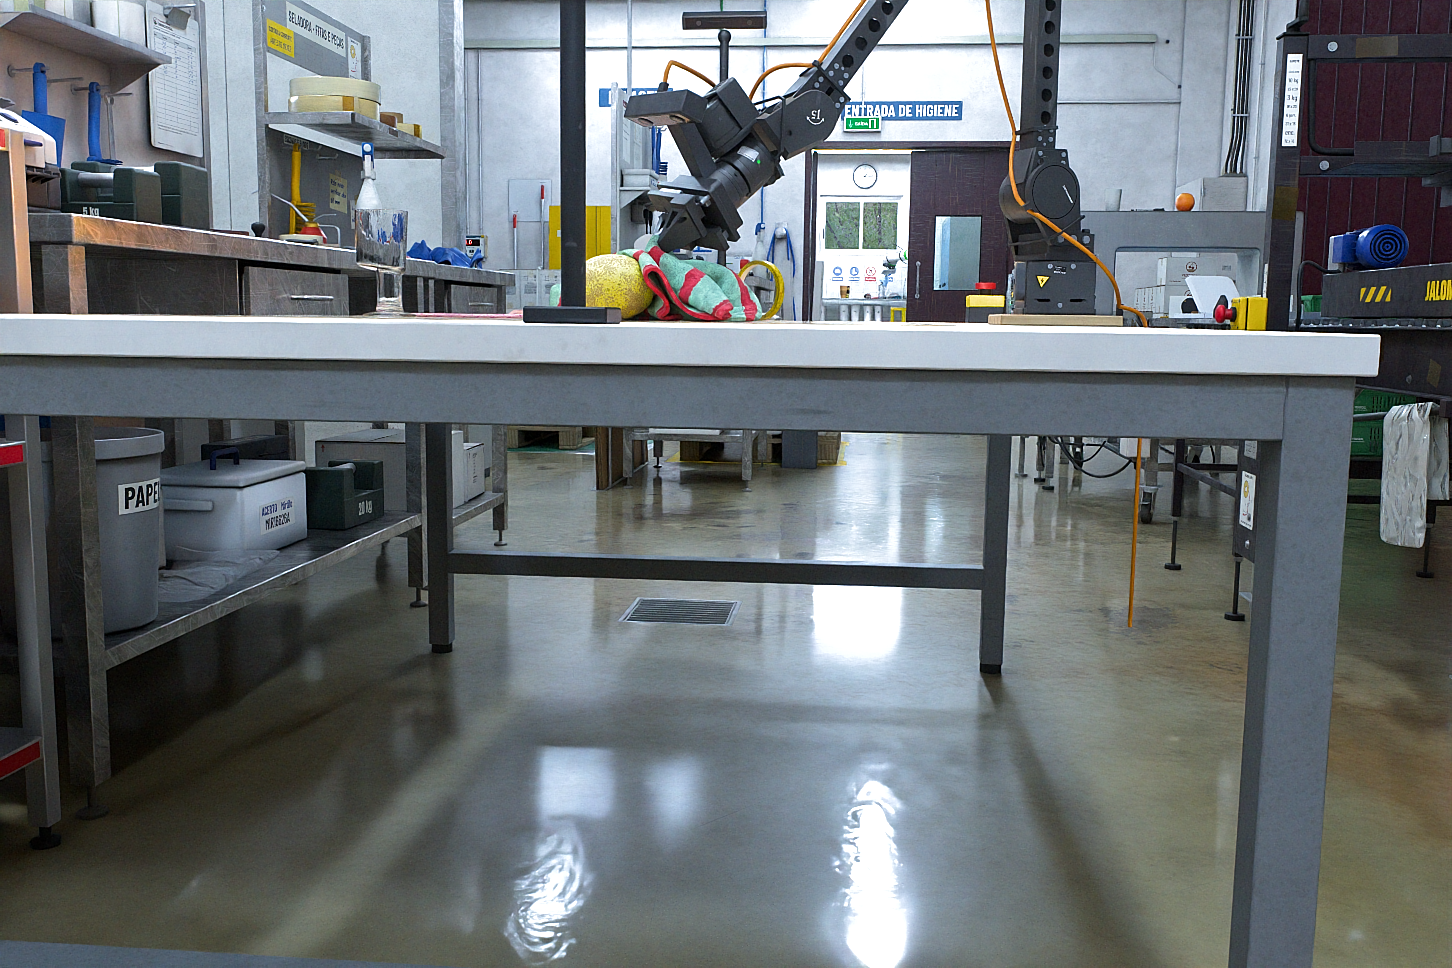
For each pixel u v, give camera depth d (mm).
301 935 1547
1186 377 878
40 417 2166
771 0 11938
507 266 12507
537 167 12357
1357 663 2851
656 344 899
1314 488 880
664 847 1817
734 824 1902
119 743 2223
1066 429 890
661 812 1945
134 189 2017
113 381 949
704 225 1480
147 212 2050
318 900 1640
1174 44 11620
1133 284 11917
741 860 1776
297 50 3566
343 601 3336
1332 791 2067
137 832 1846
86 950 1048
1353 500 3188
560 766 2137
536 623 3124
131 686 2560
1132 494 5598
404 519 3142
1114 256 5558
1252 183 10559
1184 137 11672
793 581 2744
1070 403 888
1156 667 2797
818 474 6173
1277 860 914
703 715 2420
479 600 3367
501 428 4113
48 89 2614
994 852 1814
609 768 2131
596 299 1410
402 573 3704
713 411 911
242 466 2714
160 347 932
